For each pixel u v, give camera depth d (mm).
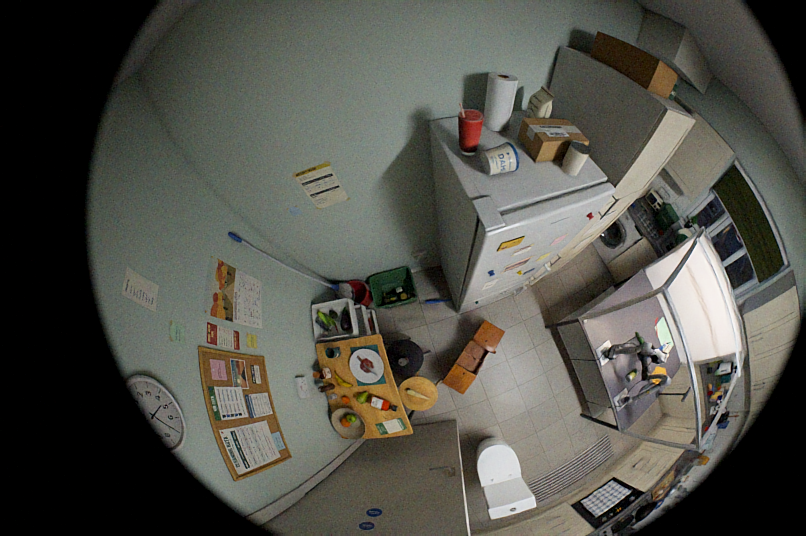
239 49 275
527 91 865
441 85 740
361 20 425
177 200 338
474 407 1451
